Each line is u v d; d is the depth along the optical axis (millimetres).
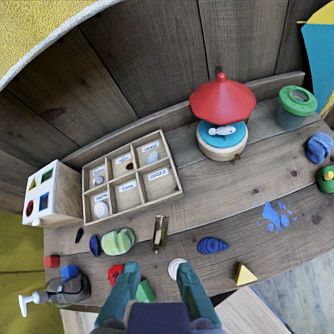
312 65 248
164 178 363
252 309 328
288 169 286
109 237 317
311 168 268
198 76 299
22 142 319
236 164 329
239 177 317
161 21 185
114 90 288
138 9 161
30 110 256
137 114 367
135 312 64
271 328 287
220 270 263
